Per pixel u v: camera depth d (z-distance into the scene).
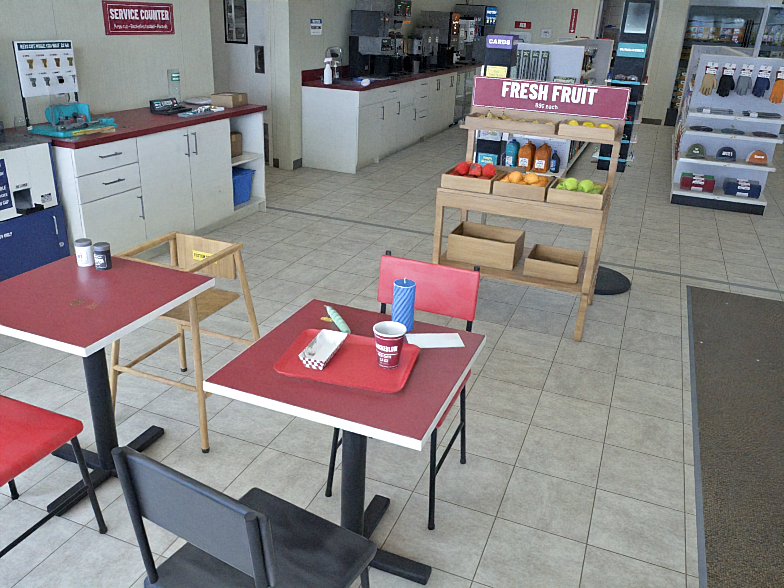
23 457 1.851
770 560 2.216
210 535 1.269
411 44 8.814
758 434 2.904
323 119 7.114
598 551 2.227
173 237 2.789
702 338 3.775
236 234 5.122
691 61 9.754
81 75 4.385
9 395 2.928
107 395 2.336
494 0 12.145
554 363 3.434
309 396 1.660
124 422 2.781
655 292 4.412
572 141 7.527
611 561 2.189
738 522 2.379
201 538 1.294
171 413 2.858
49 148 3.644
